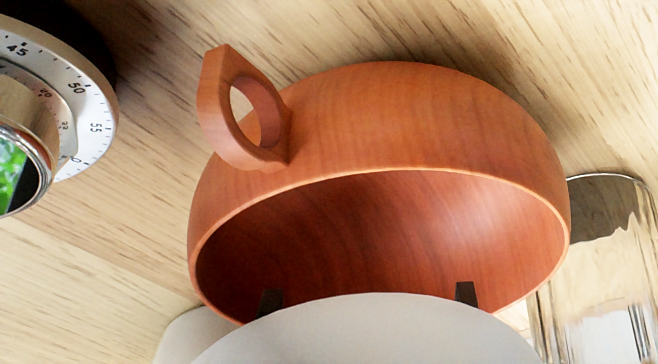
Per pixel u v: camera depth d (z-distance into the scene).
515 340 0.154
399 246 0.309
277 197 0.280
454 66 0.271
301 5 0.236
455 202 0.310
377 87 0.225
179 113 0.260
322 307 0.145
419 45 0.260
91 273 0.320
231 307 0.254
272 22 0.239
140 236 0.308
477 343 0.143
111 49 0.234
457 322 0.147
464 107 0.229
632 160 0.341
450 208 0.310
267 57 0.250
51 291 0.324
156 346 0.378
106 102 0.219
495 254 0.304
